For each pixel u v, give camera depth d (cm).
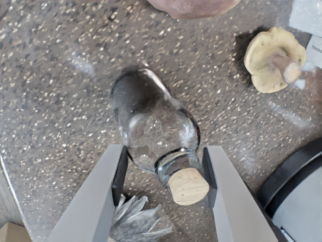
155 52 16.9
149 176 23.4
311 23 18.9
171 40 16.7
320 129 27.7
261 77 19.0
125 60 16.6
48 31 14.1
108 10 14.5
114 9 14.5
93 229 7.3
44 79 15.7
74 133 18.6
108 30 15.2
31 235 23.9
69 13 13.9
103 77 16.9
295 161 27.6
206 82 19.4
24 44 14.1
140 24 15.5
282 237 20.3
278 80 19.5
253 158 26.5
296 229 25.7
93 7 14.1
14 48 14.0
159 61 17.4
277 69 18.9
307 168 27.2
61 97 16.7
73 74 16.1
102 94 17.5
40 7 13.2
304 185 26.4
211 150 11.9
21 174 19.2
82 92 17.0
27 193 20.5
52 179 20.4
